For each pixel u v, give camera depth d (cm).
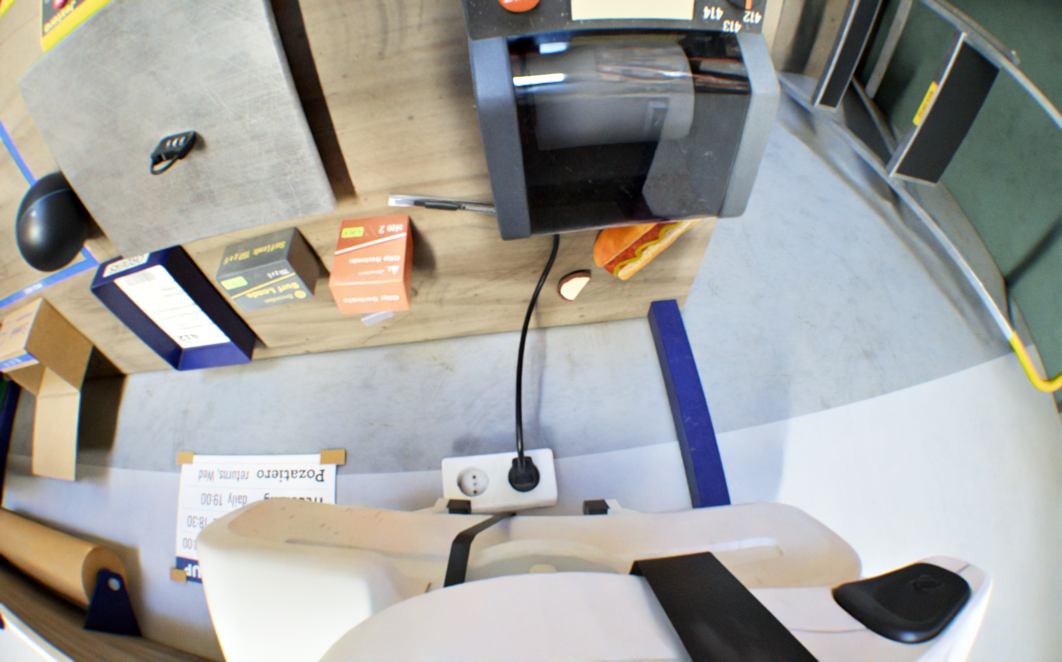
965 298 71.7
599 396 64.7
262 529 11.3
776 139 97.1
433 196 46.2
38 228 25.6
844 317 70.1
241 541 8.8
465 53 32.9
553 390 65.4
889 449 57.0
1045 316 59.1
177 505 55.6
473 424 63.1
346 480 59.0
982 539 45.2
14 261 35.7
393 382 66.7
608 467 59.4
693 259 59.6
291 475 58.7
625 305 67.5
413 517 14.5
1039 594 33.6
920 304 71.1
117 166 28.6
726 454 59.3
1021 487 47.7
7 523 35.7
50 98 18.9
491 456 56.3
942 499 51.0
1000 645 32.0
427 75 34.2
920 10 74.2
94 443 60.1
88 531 50.6
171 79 24.1
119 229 34.9
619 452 60.4
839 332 68.5
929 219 67.7
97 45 18.0
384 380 66.9
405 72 33.6
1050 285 56.1
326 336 65.8
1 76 14.5
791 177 89.4
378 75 33.3
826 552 10.0
